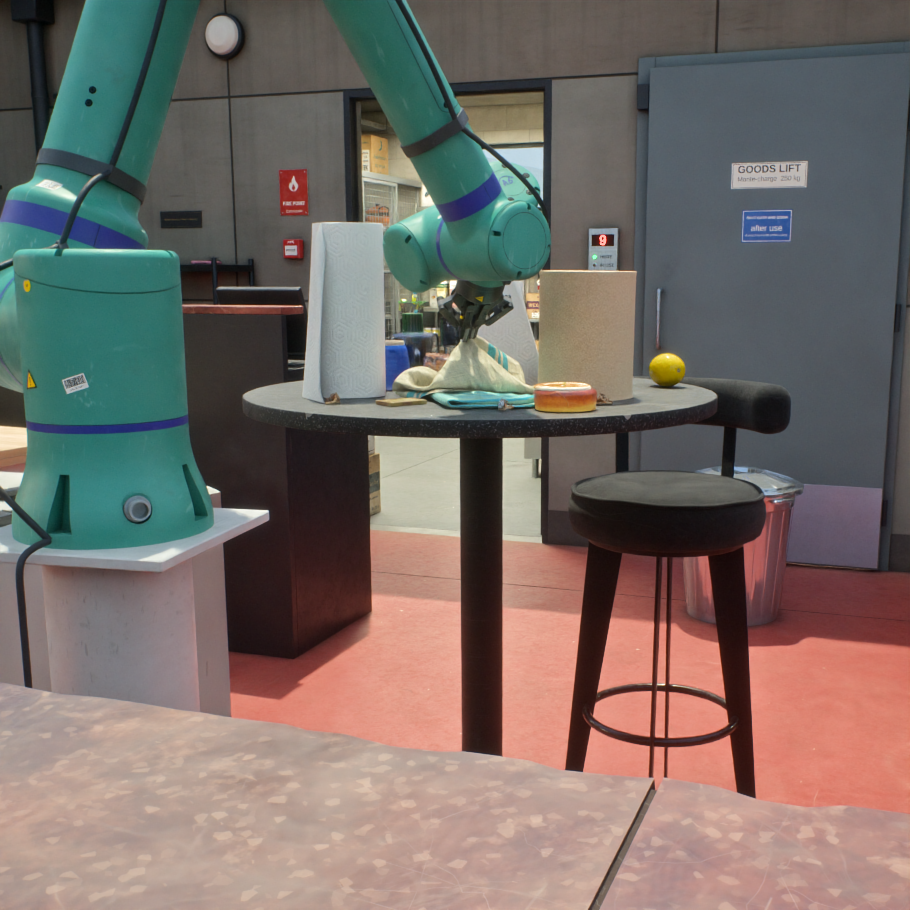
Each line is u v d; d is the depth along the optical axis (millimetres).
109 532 1099
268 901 214
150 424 1122
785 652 3758
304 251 5421
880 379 4621
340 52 5181
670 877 223
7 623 1467
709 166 4688
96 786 262
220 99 5420
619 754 2954
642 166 4820
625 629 4001
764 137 4598
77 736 291
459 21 4976
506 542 5310
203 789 261
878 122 4450
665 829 242
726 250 4727
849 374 4657
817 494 4785
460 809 251
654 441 4975
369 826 243
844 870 225
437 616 4153
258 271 5521
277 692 3392
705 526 2229
